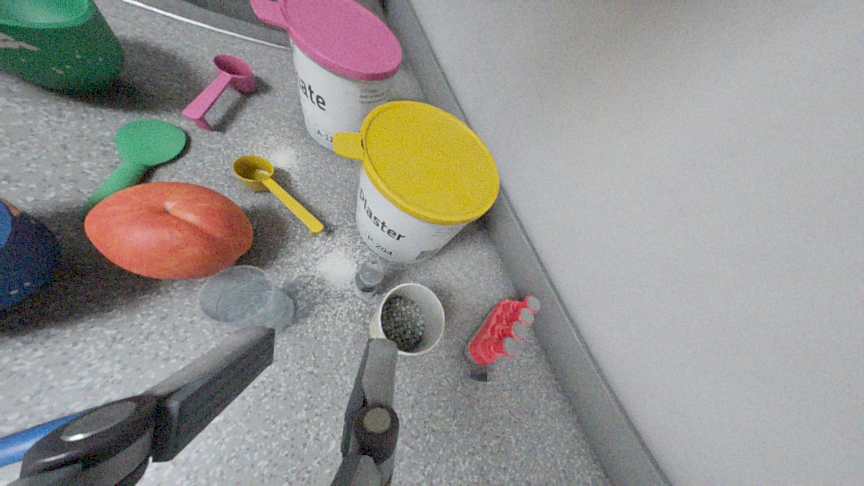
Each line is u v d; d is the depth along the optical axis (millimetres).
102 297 209
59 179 235
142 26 326
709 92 184
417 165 221
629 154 223
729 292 191
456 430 254
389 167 208
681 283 210
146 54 312
